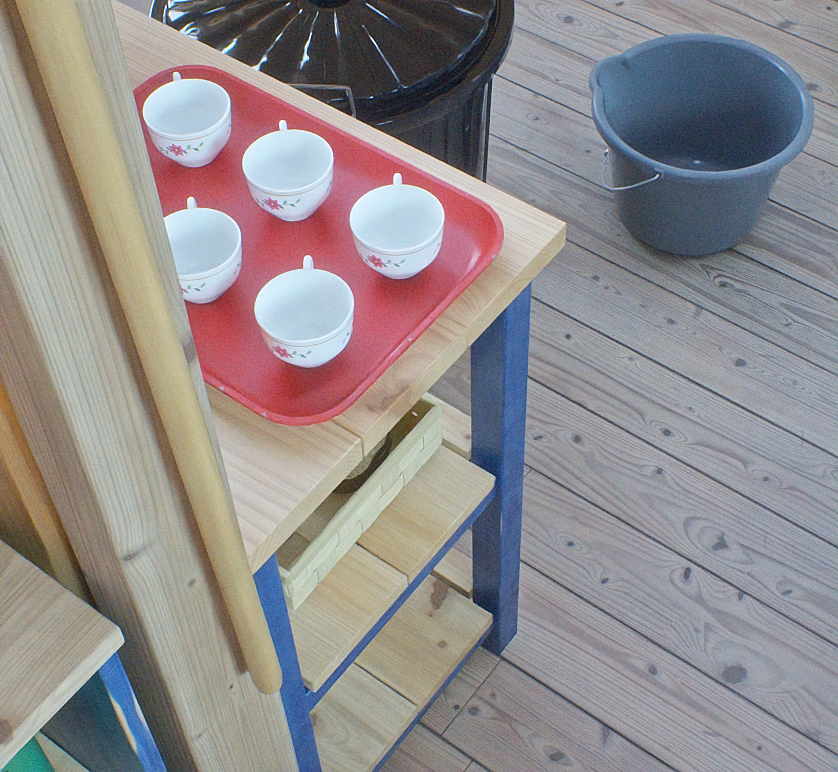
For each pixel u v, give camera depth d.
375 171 1.374
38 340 0.778
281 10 1.863
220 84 1.450
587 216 2.440
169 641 1.060
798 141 2.185
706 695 1.884
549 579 2.000
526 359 1.480
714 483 2.093
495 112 2.612
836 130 2.557
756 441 2.138
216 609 1.099
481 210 1.319
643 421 2.166
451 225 1.338
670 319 2.291
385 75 1.799
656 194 2.239
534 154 2.539
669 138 2.475
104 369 0.833
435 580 1.854
